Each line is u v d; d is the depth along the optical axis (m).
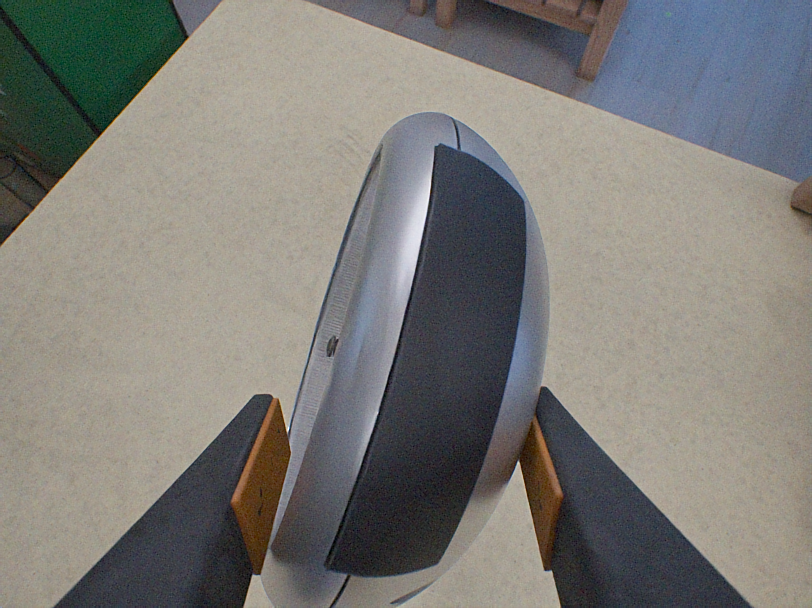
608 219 0.346
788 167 1.392
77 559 0.273
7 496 0.285
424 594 0.265
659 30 1.582
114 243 0.343
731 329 0.316
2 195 0.598
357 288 0.072
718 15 1.602
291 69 0.398
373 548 0.068
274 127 0.377
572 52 1.553
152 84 0.394
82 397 0.305
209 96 0.389
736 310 0.321
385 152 0.089
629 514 0.066
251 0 0.426
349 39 0.409
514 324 0.072
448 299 0.066
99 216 0.351
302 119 0.380
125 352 0.315
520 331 0.075
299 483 0.073
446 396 0.066
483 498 0.077
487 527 0.277
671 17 1.602
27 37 0.355
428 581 0.083
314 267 0.335
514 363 0.074
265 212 0.351
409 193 0.074
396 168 0.080
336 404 0.068
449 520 0.072
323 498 0.069
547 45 1.565
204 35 0.412
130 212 0.352
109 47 0.424
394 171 0.079
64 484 0.287
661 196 0.352
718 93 1.489
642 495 0.069
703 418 0.297
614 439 0.293
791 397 0.300
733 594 0.056
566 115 0.378
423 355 0.065
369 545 0.068
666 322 0.318
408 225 0.071
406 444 0.065
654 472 0.286
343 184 0.358
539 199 0.352
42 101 0.409
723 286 0.327
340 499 0.067
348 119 0.379
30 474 0.289
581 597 0.063
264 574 0.089
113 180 0.362
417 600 0.264
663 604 0.055
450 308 0.066
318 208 0.351
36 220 0.350
